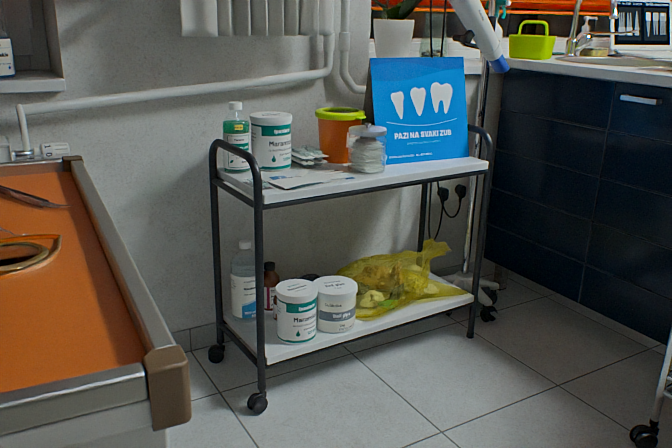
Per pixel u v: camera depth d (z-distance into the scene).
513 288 2.510
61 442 0.355
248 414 1.698
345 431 1.639
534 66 2.095
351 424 1.667
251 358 1.711
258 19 1.649
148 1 1.627
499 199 2.352
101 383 0.356
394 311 1.937
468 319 2.110
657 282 1.843
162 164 1.776
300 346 1.725
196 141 1.807
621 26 2.516
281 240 2.058
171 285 1.904
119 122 1.681
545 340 2.118
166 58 1.694
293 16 1.682
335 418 1.690
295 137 1.969
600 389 1.849
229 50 1.776
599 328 2.208
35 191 0.763
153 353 0.384
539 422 1.694
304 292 1.702
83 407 0.354
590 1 2.718
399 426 1.664
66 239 0.612
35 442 0.348
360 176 1.702
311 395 1.787
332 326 1.788
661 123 1.758
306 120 1.971
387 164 1.834
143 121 1.713
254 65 1.828
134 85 1.672
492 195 2.381
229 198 1.915
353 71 2.005
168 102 1.732
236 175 1.682
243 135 1.665
